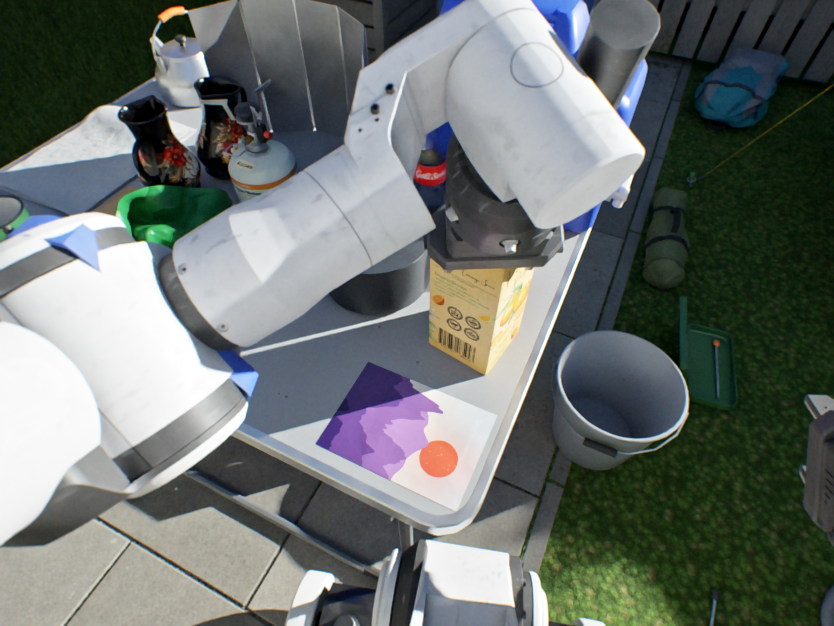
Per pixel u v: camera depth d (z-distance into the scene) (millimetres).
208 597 1109
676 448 1324
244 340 282
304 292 275
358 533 1193
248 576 1134
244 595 1111
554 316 720
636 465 1296
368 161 259
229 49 859
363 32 743
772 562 1157
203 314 263
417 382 652
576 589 1120
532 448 1323
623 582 1129
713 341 1516
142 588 1121
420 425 615
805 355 1506
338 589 950
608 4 263
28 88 2350
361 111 265
